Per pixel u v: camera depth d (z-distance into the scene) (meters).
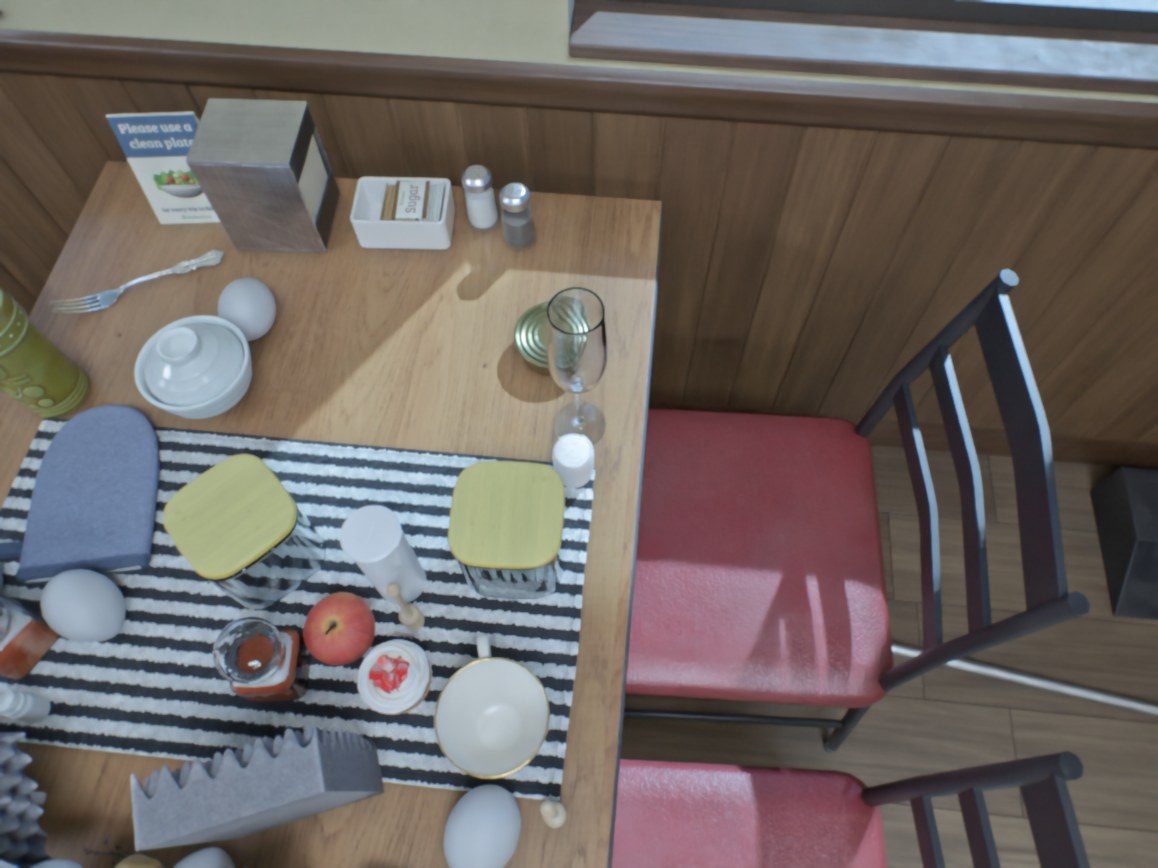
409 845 0.741
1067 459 1.718
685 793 0.999
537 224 1.072
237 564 0.736
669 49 0.959
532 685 0.753
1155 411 1.533
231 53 1.021
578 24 0.979
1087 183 1.079
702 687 1.064
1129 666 1.535
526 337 0.958
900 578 1.616
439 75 1.015
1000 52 0.952
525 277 1.033
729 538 1.144
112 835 0.746
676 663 1.070
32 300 1.590
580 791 0.760
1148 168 1.048
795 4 0.982
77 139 1.196
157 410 0.949
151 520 0.865
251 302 0.947
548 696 0.795
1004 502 1.688
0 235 1.418
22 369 0.864
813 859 0.962
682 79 0.994
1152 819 1.417
